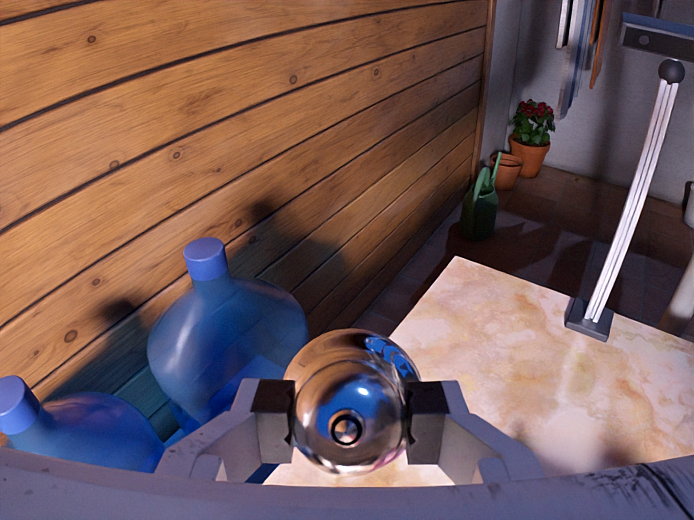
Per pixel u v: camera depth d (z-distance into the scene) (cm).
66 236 59.2
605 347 53.1
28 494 6.4
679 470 7.0
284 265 110.7
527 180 246.8
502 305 60.5
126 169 64.9
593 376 49.6
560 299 61.0
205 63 70.6
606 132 231.4
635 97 211.6
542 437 43.6
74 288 62.9
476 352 53.9
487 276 65.8
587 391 47.9
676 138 208.4
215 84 74.1
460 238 200.4
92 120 57.0
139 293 74.7
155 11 58.9
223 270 61.5
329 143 110.3
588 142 240.8
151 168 68.9
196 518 6.5
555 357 52.5
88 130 57.0
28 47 45.2
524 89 246.8
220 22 69.9
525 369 51.3
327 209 119.4
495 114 233.2
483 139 226.6
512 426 45.1
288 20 83.3
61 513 6.2
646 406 45.2
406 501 7.0
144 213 70.5
